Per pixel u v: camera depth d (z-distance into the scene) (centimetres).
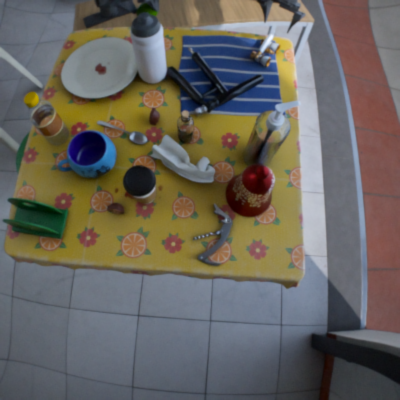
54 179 67.8
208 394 120.6
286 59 79.7
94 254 63.1
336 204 147.0
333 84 168.7
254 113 74.0
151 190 57.5
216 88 73.7
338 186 149.8
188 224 65.5
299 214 66.9
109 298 131.4
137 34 59.8
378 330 117.6
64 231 64.4
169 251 63.7
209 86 76.1
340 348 99.5
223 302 132.2
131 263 62.8
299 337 128.6
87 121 72.3
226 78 76.9
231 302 132.3
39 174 68.0
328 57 175.3
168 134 71.9
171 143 68.2
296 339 128.3
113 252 63.4
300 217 66.7
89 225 64.9
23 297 129.6
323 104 164.1
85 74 75.8
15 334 123.9
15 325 125.2
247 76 77.3
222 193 67.9
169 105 74.2
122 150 70.3
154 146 67.3
